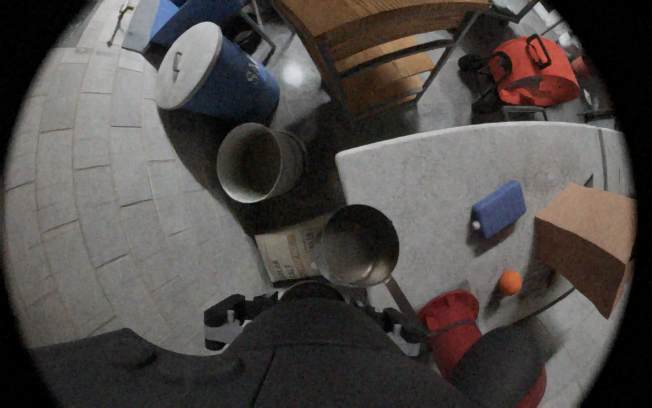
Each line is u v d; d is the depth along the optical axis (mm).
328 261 215
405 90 802
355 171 417
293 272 1288
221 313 99
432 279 433
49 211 185
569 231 165
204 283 924
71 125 233
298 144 1281
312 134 1239
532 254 325
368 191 422
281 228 1431
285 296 197
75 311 234
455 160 349
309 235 1211
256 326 53
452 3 141
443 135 342
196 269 896
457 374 131
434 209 391
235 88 795
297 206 1406
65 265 242
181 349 646
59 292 187
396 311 139
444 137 342
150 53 552
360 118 1076
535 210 299
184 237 865
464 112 918
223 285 1058
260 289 1396
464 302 395
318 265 195
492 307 399
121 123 505
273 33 1053
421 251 424
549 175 256
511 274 326
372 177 411
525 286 350
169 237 777
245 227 1397
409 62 585
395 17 218
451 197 373
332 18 229
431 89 941
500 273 373
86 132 324
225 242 1168
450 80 874
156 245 694
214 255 1053
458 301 400
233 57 651
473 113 897
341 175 431
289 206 1422
